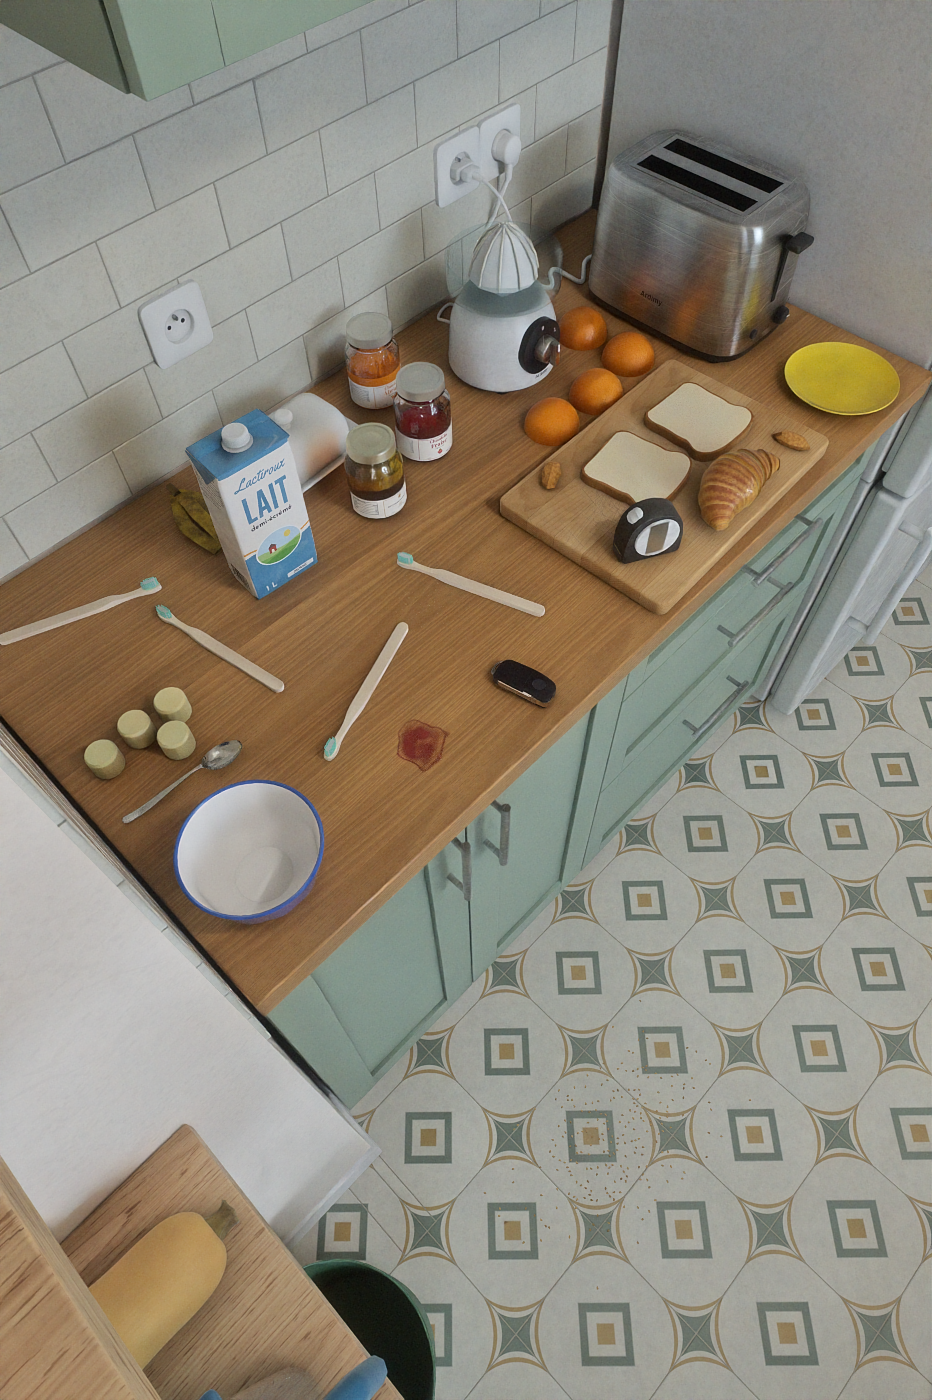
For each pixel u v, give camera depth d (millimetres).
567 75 1245
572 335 1257
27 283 885
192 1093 724
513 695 965
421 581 1052
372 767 923
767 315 1216
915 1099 1568
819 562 1578
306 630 1018
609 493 1082
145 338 1015
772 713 1990
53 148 828
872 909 1749
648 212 1155
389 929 1072
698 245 1132
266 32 568
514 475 1140
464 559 1068
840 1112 1560
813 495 1141
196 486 1145
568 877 1645
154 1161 735
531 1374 1378
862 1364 1374
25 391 950
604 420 1157
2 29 746
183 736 914
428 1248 1470
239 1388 654
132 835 890
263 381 1179
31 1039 491
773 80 1140
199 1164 733
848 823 1846
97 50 541
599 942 1729
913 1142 1533
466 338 1167
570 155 1348
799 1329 1399
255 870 857
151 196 924
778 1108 1566
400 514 1110
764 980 1683
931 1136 1537
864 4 1019
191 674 991
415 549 1079
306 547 1038
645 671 1180
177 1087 692
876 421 1174
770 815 1860
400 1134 1561
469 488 1130
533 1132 1557
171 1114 718
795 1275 1437
